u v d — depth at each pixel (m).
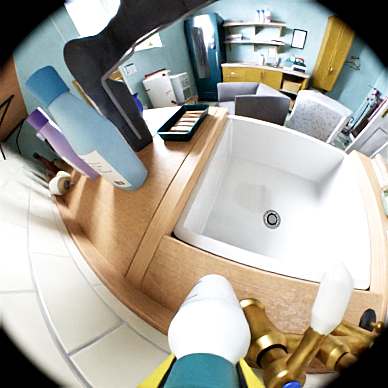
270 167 0.509
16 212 0.080
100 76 0.121
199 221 0.370
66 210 0.271
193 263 0.172
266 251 0.359
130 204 0.245
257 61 1.366
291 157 0.408
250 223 0.419
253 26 0.755
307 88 1.286
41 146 0.456
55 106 0.073
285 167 0.472
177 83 1.278
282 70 1.070
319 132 0.630
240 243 0.394
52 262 0.085
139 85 1.053
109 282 0.132
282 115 0.926
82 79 0.113
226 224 0.436
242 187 0.491
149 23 0.061
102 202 0.268
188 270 0.168
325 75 0.784
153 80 0.904
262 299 0.123
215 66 1.499
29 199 0.141
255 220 0.419
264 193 0.459
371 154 0.560
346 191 0.222
